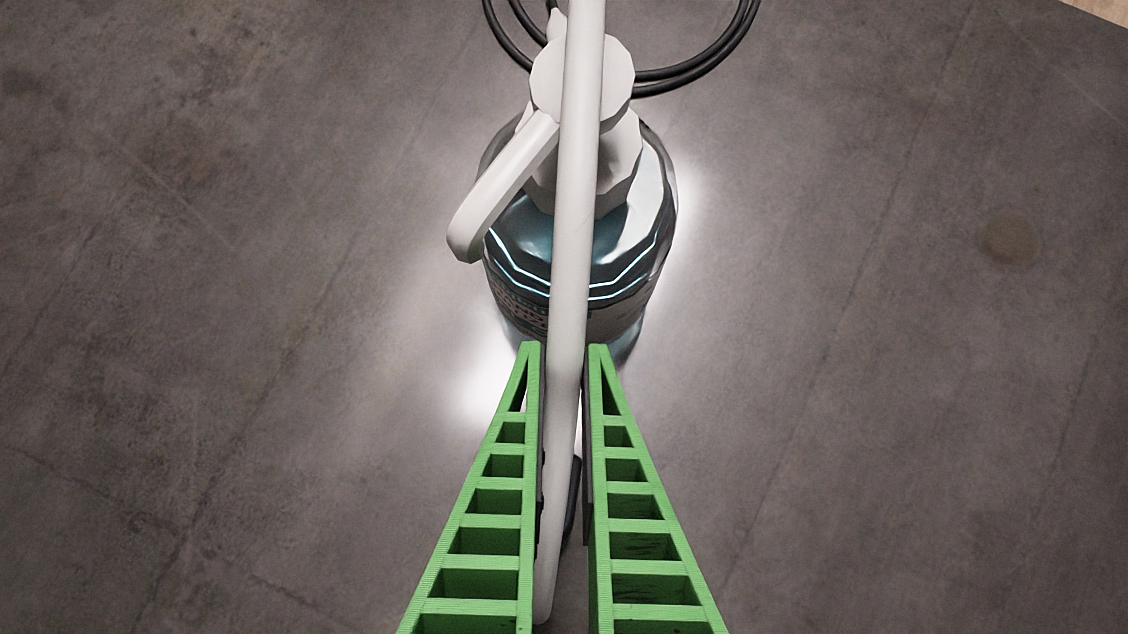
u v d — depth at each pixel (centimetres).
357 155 35.0
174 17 36.4
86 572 31.2
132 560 31.3
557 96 18.2
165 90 35.6
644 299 28.8
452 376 32.9
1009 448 32.3
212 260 33.9
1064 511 31.8
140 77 35.7
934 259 34.0
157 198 34.5
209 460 32.1
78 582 31.1
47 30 36.2
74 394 32.7
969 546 31.5
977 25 36.4
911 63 36.0
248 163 34.9
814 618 30.9
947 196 34.6
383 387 32.8
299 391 32.7
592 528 15.5
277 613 30.9
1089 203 34.6
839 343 33.2
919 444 32.3
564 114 17.1
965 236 34.2
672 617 13.8
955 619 30.9
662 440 32.3
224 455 32.2
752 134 35.2
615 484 15.8
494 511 16.1
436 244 34.1
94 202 34.5
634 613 13.8
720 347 33.2
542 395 17.6
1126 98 35.6
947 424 32.5
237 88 35.6
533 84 18.5
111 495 31.8
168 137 35.1
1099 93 35.7
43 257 33.9
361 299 33.6
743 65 35.9
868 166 34.9
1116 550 31.5
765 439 32.4
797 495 31.9
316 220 34.3
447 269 33.9
